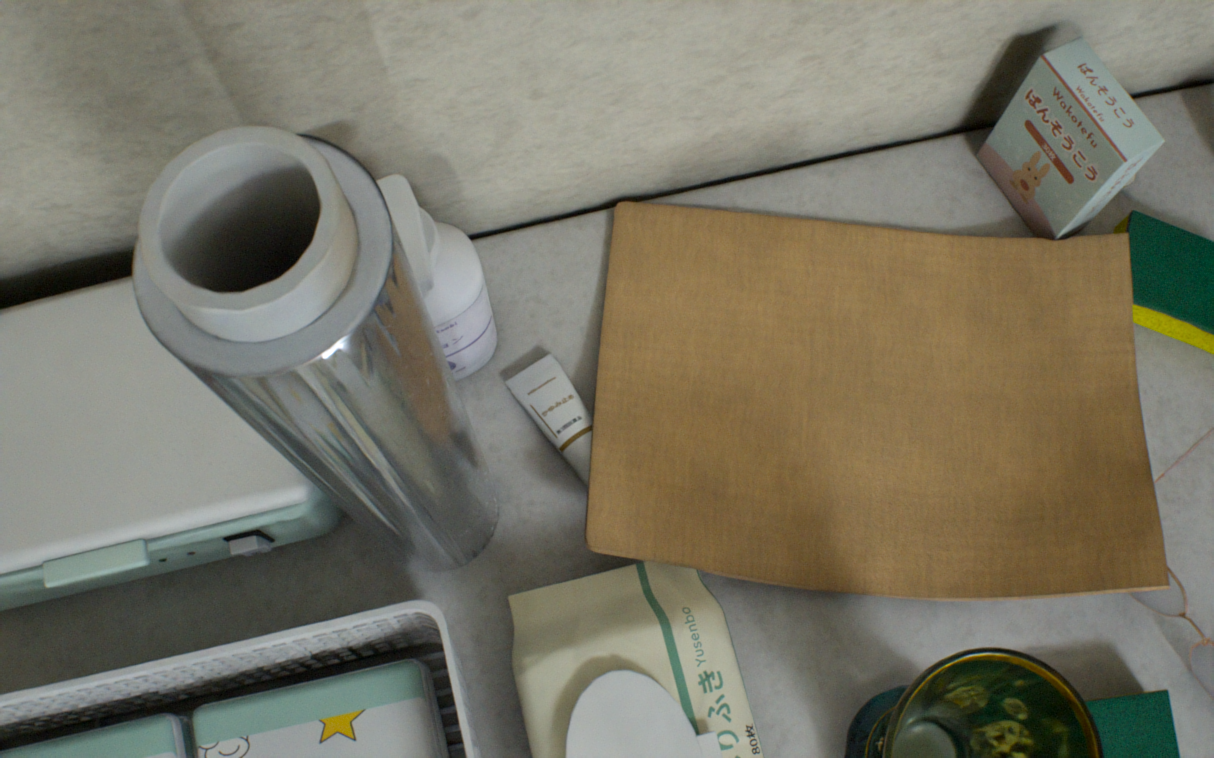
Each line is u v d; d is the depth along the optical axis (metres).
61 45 0.361
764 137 0.563
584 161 0.540
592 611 0.487
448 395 0.338
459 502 0.416
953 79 0.552
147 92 0.400
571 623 0.480
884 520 0.520
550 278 0.571
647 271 0.567
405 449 0.319
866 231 0.576
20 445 0.449
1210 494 0.530
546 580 0.516
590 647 0.460
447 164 0.509
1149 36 0.555
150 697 0.474
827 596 0.514
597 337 0.559
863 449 0.534
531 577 0.517
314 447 0.288
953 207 0.586
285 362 0.232
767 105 0.532
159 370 0.461
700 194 0.588
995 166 0.583
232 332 0.228
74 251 0.491
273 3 0.373
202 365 0.231
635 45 0.456
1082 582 0.475
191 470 0.446
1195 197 0.590
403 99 0.451
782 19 0.464
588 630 0.469
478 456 0.426
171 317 0.235
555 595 0.493
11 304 0.520
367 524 0.402
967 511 0.517
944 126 0.602
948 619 0.509
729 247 0.572
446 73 0.441
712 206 0.586
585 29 0.437
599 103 0.493
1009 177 0.576
